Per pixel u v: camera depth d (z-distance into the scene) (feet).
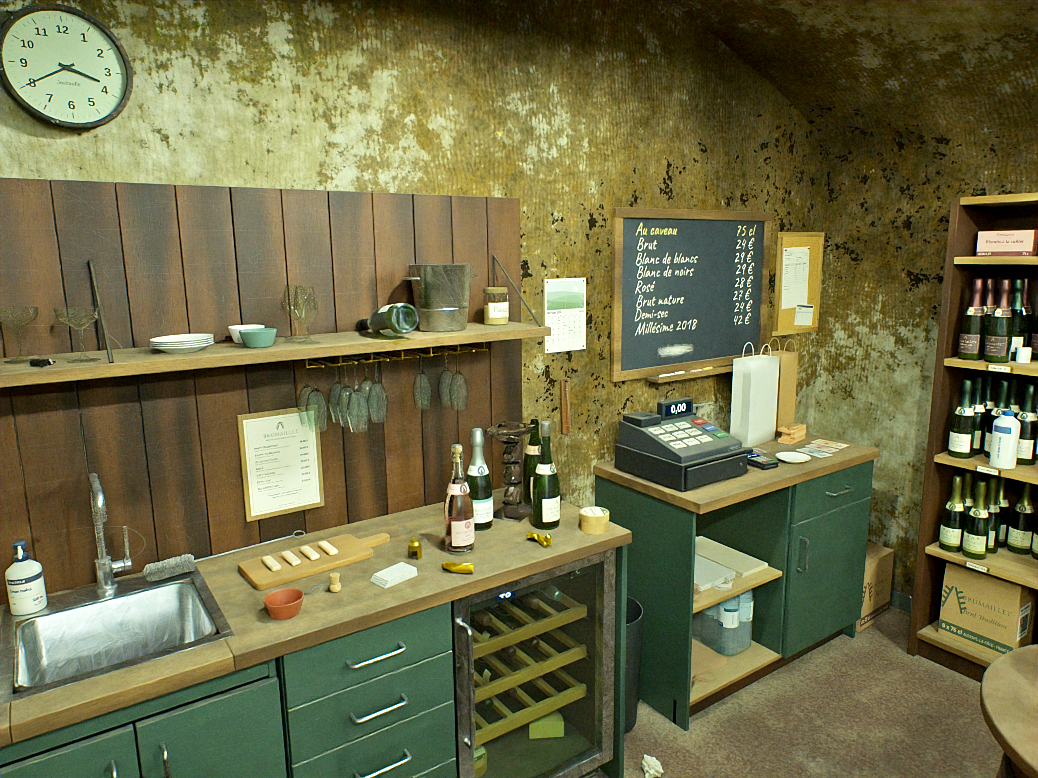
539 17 8.191
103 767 4.792
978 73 8.826
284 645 5.338
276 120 6.701
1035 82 8.544
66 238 5.825
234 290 6.626
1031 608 9.565
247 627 5.512
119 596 6.059
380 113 7.258
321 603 5.877
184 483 6.621
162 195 6.172
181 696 5.088
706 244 10.199
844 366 11.862
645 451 8.918
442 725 6.364
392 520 7.690
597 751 7.728
